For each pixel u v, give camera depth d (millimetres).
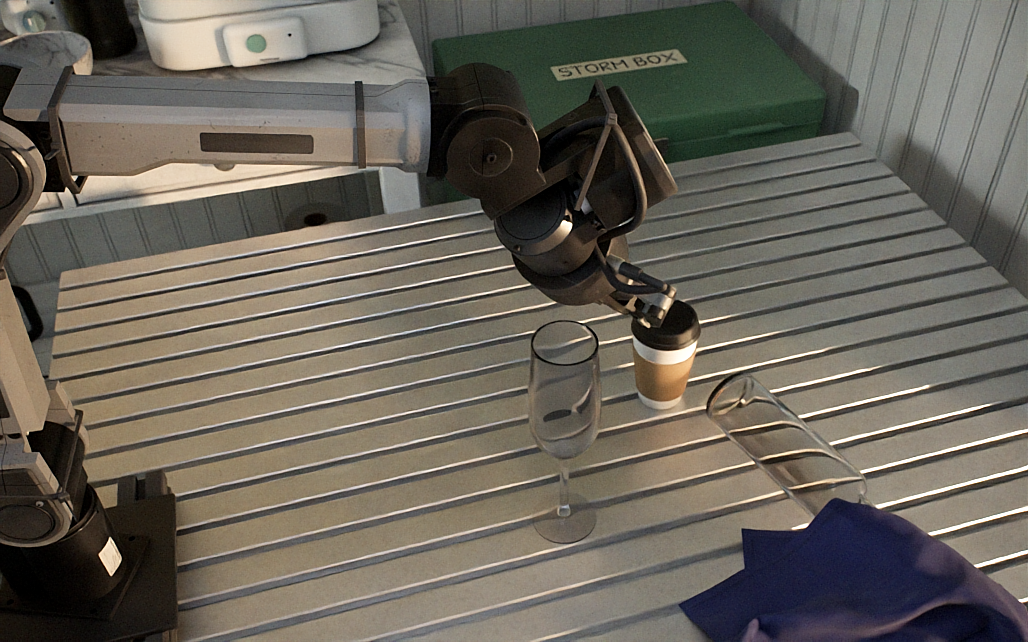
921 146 1437
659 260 1185
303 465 951
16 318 640
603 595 834
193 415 1005
